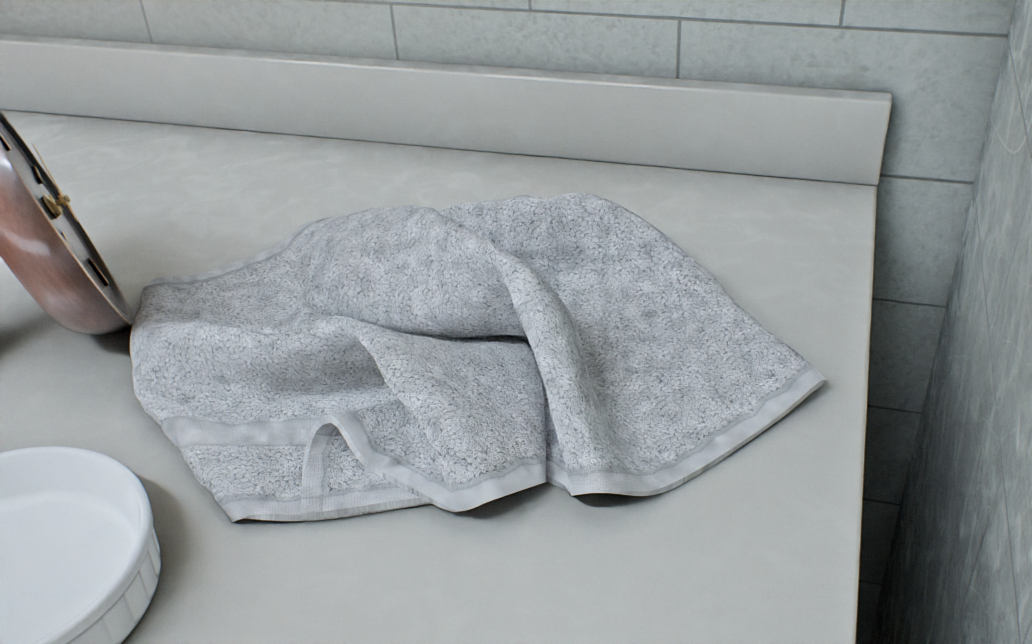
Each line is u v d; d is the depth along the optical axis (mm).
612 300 593
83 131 826
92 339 600
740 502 476
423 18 735
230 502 475
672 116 709
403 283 554
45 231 505
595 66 722
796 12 664
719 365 541
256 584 450
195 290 621
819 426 514
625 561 451
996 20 635
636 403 525
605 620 427
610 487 460
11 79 844
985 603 483
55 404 554
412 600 439
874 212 675
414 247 561
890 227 732
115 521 475
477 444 468
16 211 500
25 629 428
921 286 753
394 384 481
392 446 497
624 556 453
